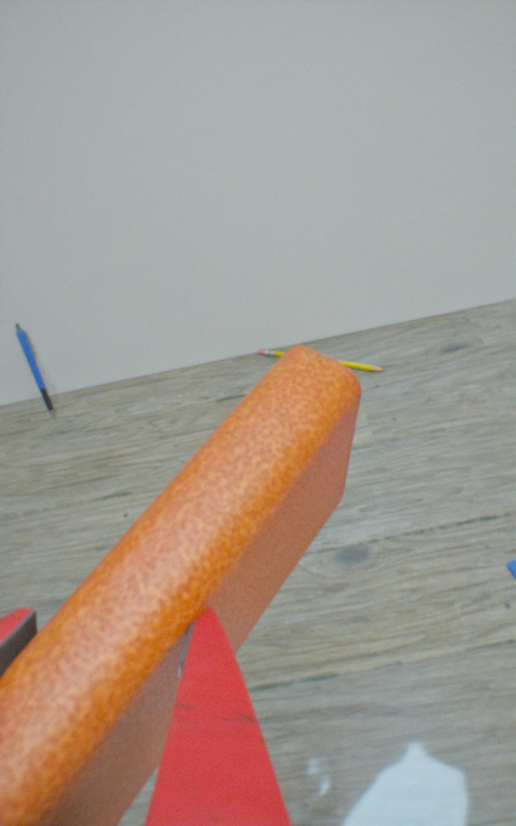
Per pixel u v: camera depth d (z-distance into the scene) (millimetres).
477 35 525
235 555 154
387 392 697
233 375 762
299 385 175
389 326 776
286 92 542
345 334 780
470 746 438
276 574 208
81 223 614
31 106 523
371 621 515
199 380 767
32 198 587
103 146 558
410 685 474
